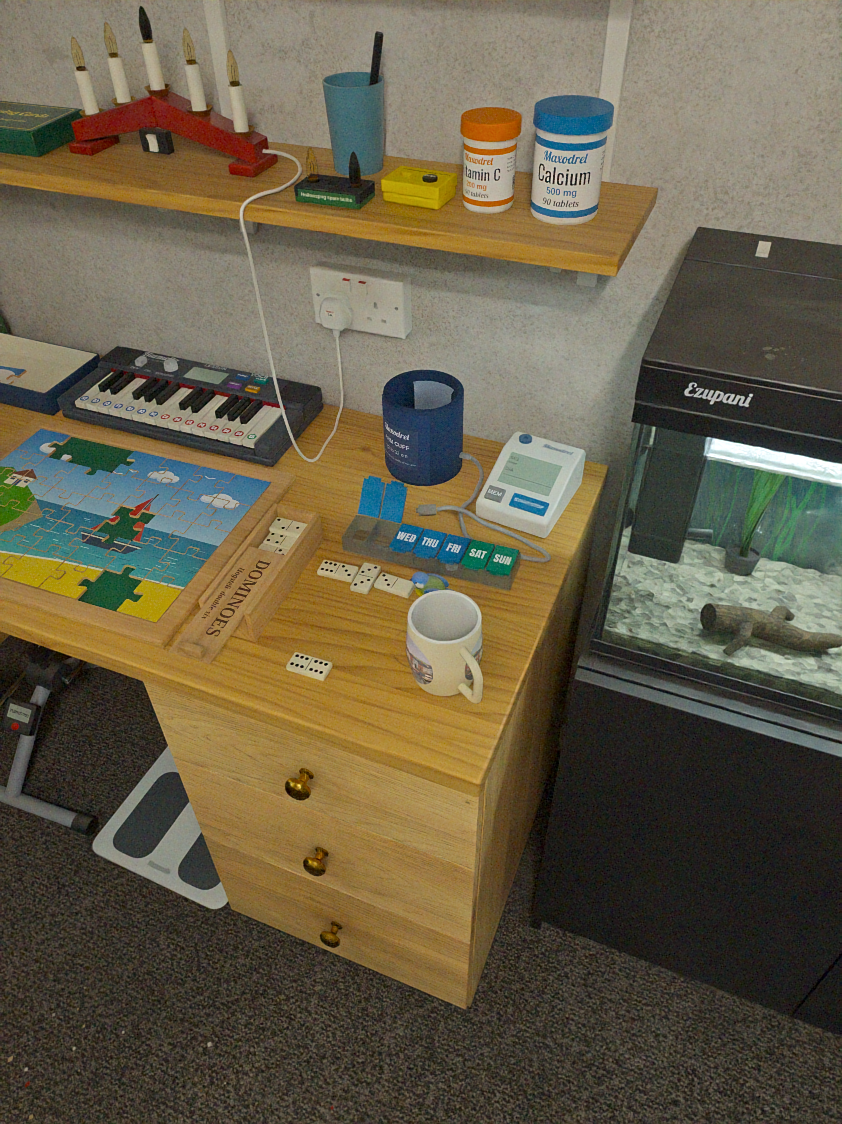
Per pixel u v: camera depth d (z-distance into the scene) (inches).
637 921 49.95
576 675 37.91
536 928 57.56
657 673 37.82
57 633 39.13
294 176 39.39
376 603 40.22
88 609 39.53
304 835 44.61
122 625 38.74
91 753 68.73
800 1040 52.35
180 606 39.57
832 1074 50.96
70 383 53.29
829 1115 49.41
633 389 45.14
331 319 46.91
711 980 51.16
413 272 45.66
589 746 40.63
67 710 71.97
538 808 64.41
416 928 46.98
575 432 48.34
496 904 53.09
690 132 36.15
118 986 55.36
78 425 50.94
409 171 36.82
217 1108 50.17
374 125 37.98
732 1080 50.81
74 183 39.79
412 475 46.27
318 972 55.81
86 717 71.39
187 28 41.68
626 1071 51.25
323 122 42.13
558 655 50.05
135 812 63.64
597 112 32.00
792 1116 49.40
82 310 57.25
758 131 35.15
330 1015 53.85
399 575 41.61
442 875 41.34
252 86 42.34
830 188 35.49
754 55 33.51
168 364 52.62
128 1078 51.41
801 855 39.79
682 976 55.25
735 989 50.74
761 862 41.38
